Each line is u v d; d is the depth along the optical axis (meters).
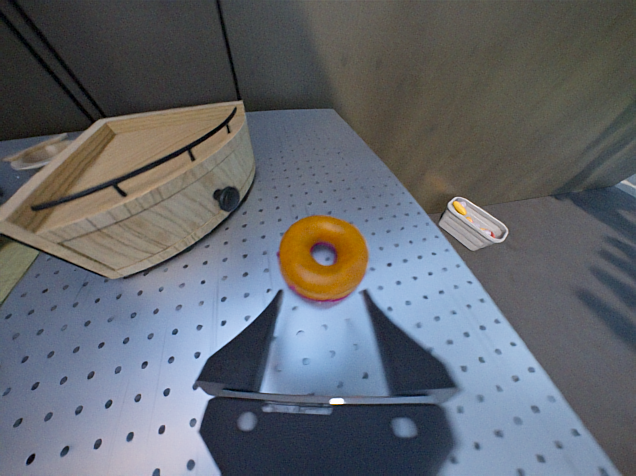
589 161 1.370
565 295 1.062
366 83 0.567
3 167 0.299
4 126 0.402
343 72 0.527
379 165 0.338
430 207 1.376
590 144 1.151
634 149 1.384
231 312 0.166
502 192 1.460
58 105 0.407
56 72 0.360
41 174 0.120
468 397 0.132
